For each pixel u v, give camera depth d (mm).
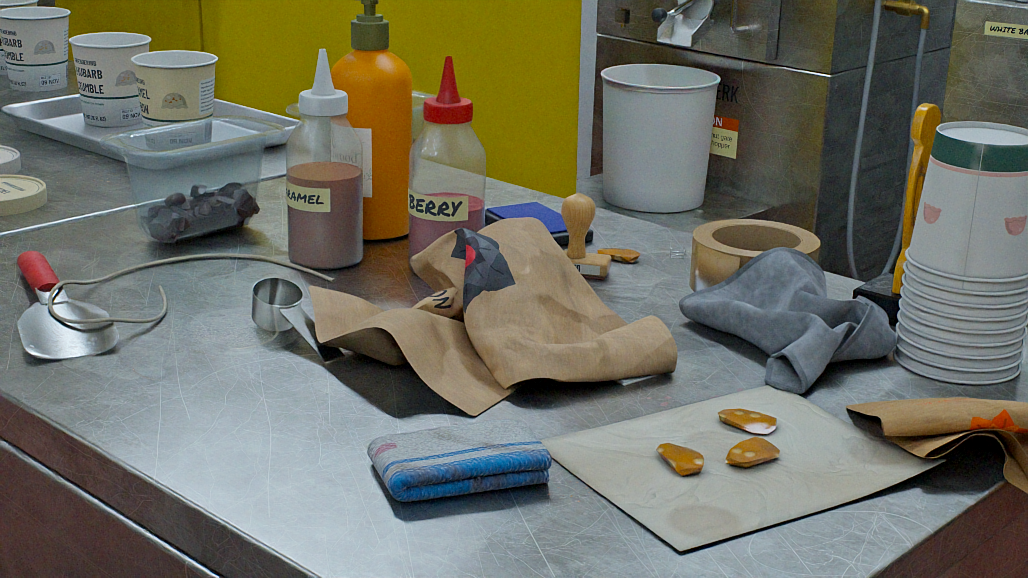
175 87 1675
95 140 1659
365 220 1401
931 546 897
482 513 900
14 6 2075
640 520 893
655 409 1056
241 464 953
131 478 945
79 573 1041
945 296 1104
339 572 829
